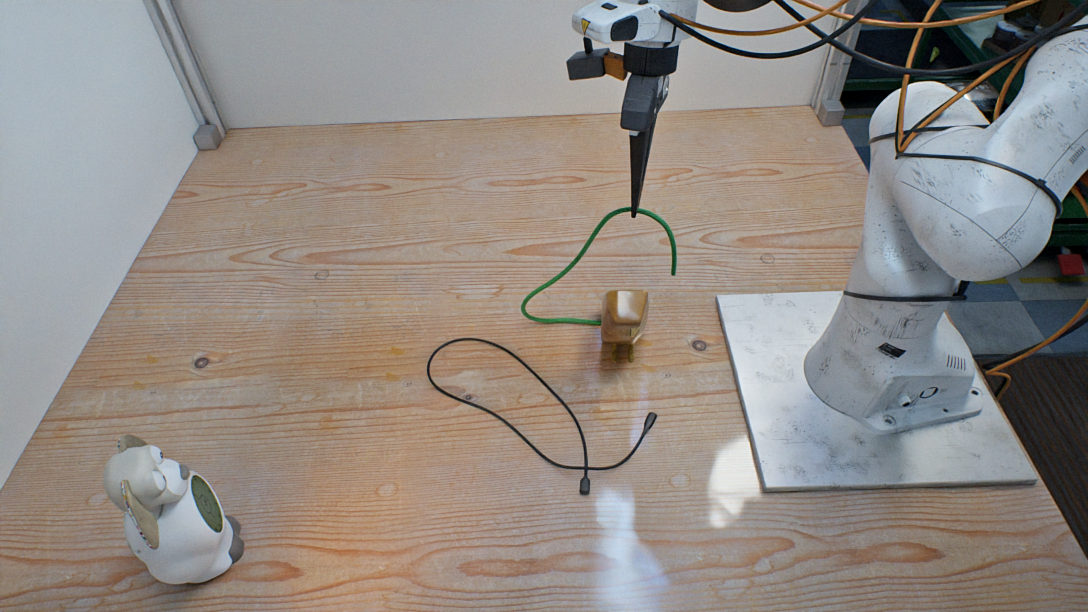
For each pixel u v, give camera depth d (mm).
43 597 797
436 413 954
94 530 852
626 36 714
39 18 993
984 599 758
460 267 1155
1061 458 1883
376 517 850
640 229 1205
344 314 1090
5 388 909
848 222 1198
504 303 1094
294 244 1211
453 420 945
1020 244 618
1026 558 787
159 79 1293
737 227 1200
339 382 997
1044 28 2343
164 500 705
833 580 778
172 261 1192
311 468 901
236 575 806
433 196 1292
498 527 836
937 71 693
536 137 1416
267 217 1266
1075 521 1760
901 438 886
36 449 937
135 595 794
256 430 945
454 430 933
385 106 1450
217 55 1365
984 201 621
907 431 893
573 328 1052
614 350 1012
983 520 820
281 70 1389
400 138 1431
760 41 1361
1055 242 2273
